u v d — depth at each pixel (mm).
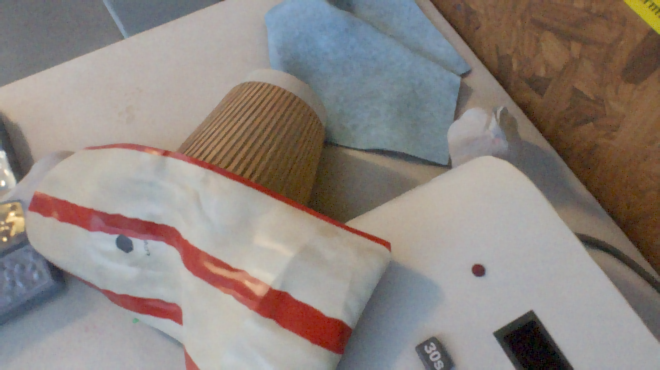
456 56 404
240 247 225
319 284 204
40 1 1650
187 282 238
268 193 233
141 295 284
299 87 312
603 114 315
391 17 422
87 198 280
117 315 320
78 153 316
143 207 263
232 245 226
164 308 284
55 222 290
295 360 195
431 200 253
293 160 285
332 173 362
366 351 214
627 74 284
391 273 229
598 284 225
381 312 221
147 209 262
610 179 335
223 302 221
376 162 366
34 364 308
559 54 327
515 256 231
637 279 326
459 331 217
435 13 428
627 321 218
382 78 390
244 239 225
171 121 384
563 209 348
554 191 354
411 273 229
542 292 224
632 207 328
